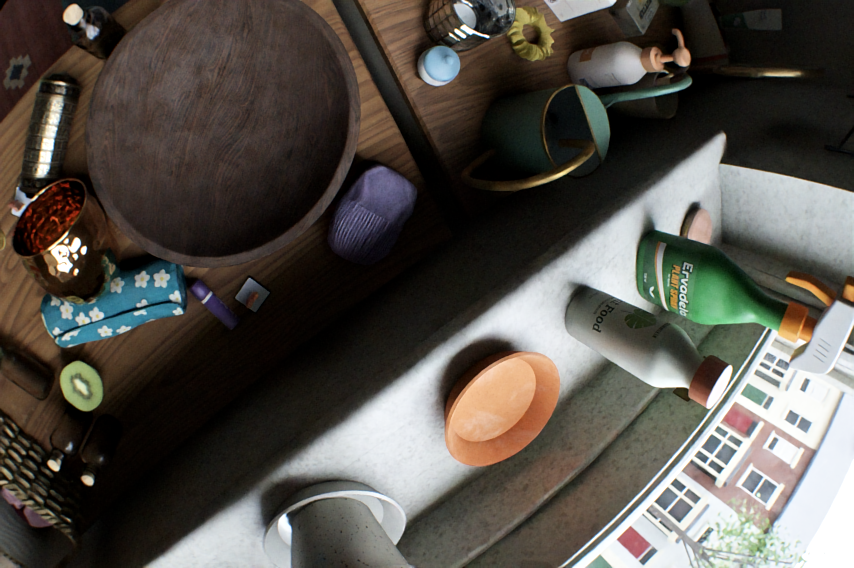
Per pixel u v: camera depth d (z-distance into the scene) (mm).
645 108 447
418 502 324
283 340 387
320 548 207
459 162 424
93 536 311
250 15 203
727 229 433
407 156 380
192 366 336
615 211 316
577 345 349
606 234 311
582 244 303
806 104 425
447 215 594
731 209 407
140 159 216
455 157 419
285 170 300
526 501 313
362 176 332
